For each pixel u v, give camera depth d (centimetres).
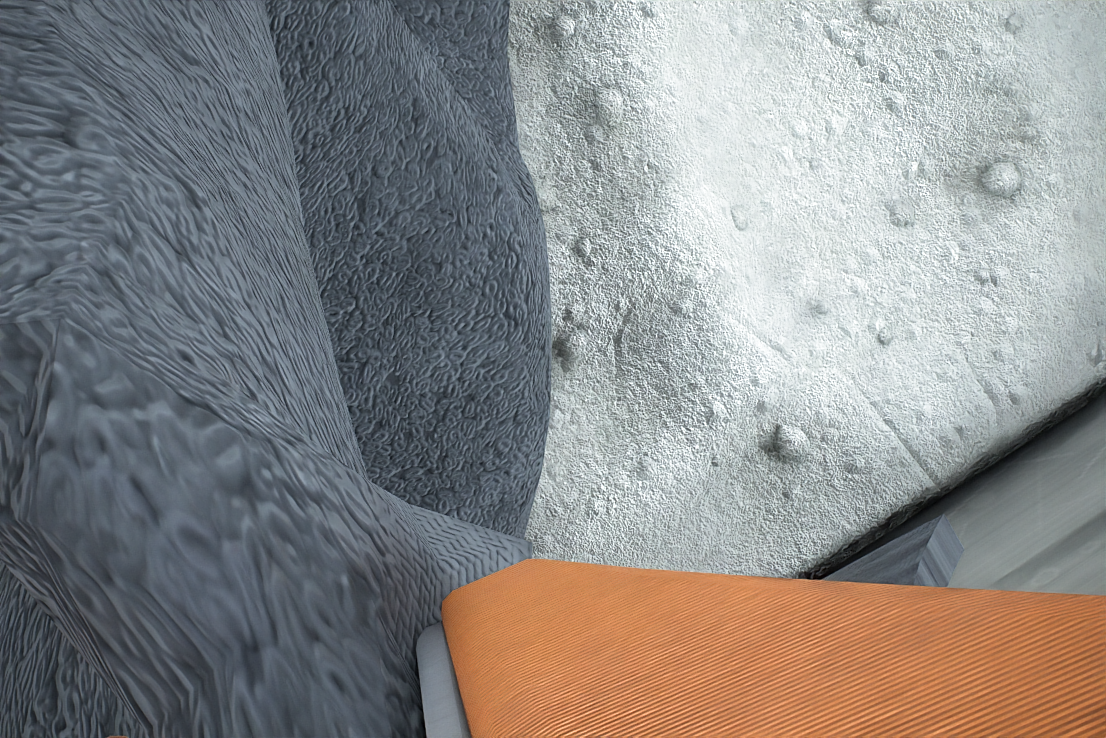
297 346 9.6
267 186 11.0
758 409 32.6
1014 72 33.0
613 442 32.5
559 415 32.4
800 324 33.1
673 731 5.0
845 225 33.4
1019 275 33.6
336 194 26.3
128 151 9.0
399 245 27.2
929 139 33.5
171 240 8.7
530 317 29.0
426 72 26.8
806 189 33.2
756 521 33.1
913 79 33.3
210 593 7.2
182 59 10.9
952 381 33.4
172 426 7.5
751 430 32.7
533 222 29.7
